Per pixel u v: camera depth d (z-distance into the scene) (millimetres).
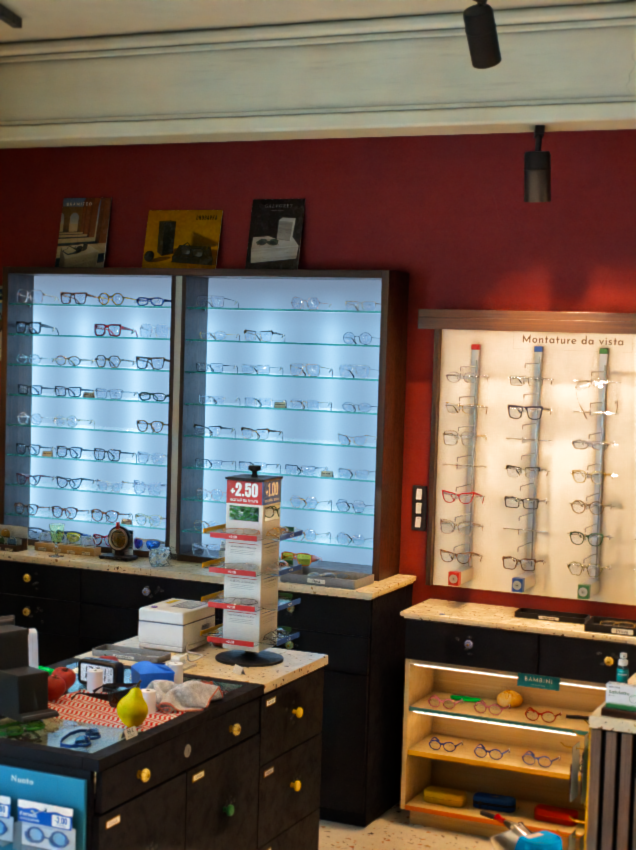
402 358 5807
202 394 6175
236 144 6124
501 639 5406
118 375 6372
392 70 5165
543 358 5601
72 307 6455
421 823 5644
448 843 5453
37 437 6562
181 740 3744
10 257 6622
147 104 5582
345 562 5963
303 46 5302
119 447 6386
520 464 5657
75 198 6460
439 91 5096
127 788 3512
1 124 5847
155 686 3907
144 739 3568
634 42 4811
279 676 4265
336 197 5947
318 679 4523
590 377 5529
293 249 5988
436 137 5759
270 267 6019
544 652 5340
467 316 5488
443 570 5808
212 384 6182
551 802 5673
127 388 6356
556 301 5589
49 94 5763
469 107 5041
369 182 5884
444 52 5082
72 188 6469
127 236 6363
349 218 5927
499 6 4917
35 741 3891
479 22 4352
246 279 6093
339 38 5221
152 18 5270
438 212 5769
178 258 6212
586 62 4879
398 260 5848
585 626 5267
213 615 4694
